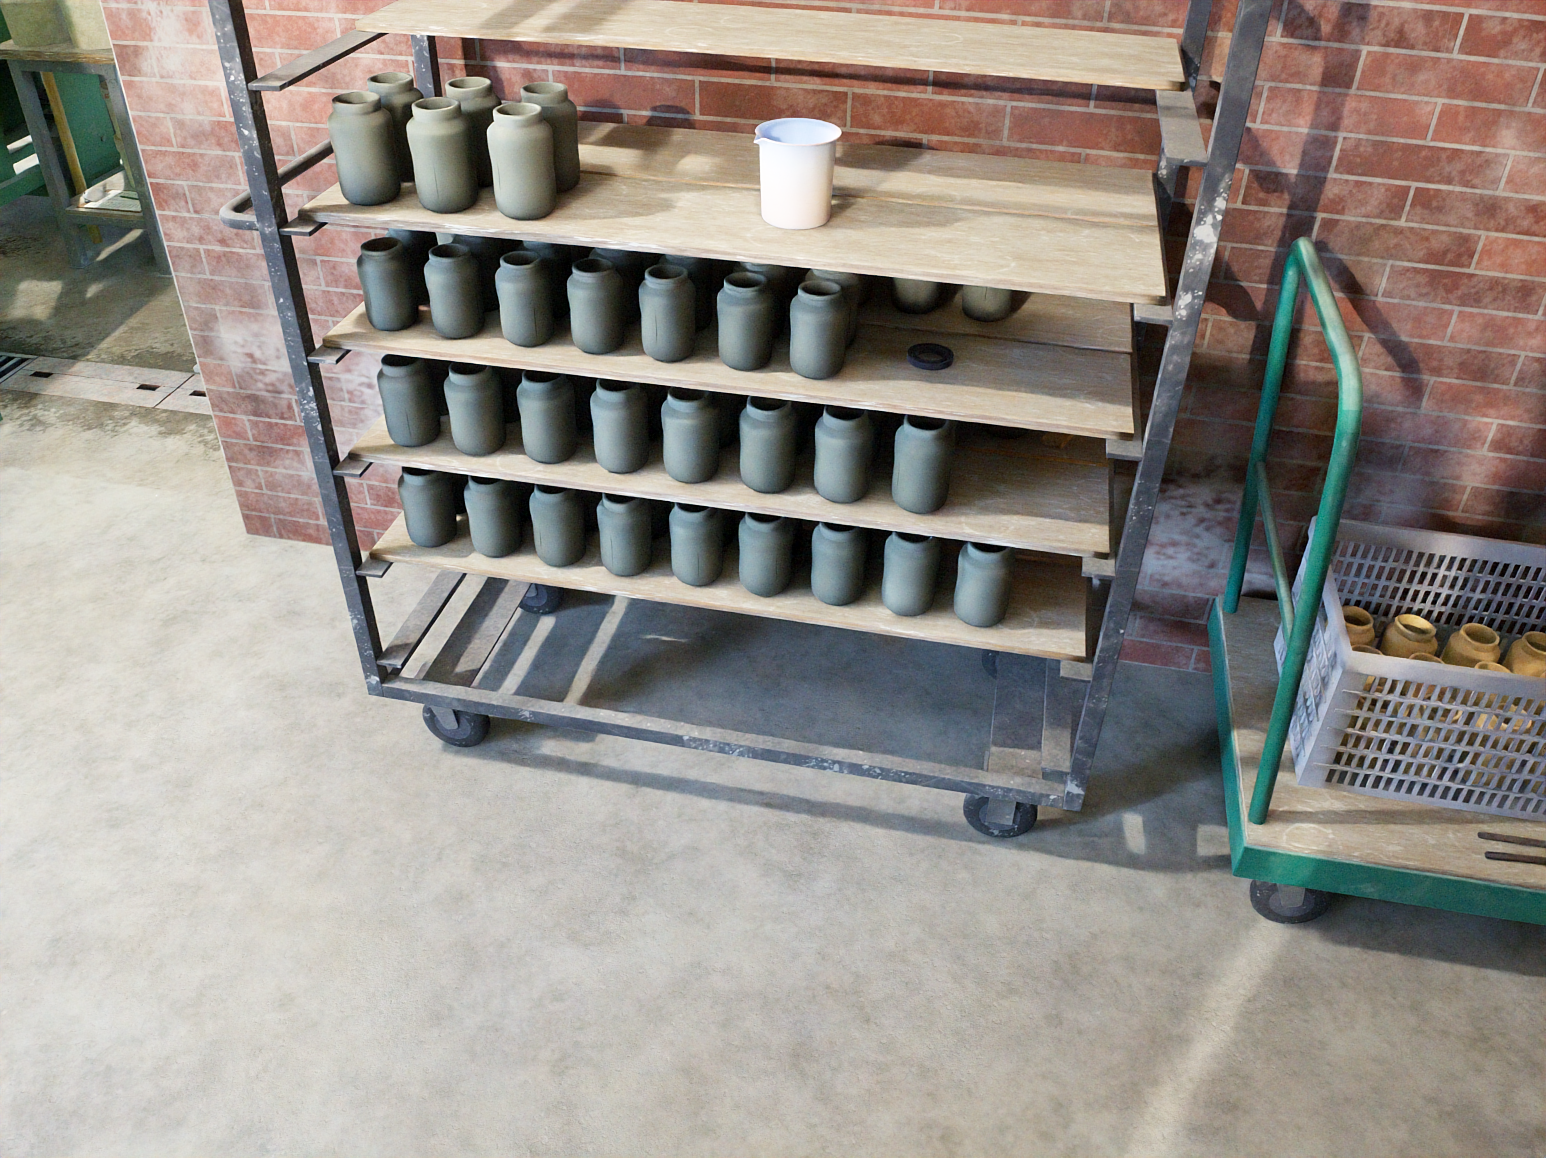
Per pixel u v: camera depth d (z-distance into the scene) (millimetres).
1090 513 1786
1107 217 1682
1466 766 1817
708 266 1745
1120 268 1543
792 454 1784
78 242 3931
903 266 1532
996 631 1869
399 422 1859
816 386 1677
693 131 1942
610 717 2075
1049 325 1843
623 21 1734
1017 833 2098
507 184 1596
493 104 1668
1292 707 1702
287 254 1665
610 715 2079
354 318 1821
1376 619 2101
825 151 1565
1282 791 1894
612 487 1820
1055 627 1879
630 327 1810
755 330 1665
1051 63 1600
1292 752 1960
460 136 1591
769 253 1556
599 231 1604
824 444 1736
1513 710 1858
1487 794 1841
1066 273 1526
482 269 1791
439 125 1576
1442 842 1815
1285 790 1896
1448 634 2089
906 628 1871
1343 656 1748
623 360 1727
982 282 1518
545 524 1917
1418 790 1892
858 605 1913
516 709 2092
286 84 1527
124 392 3313
